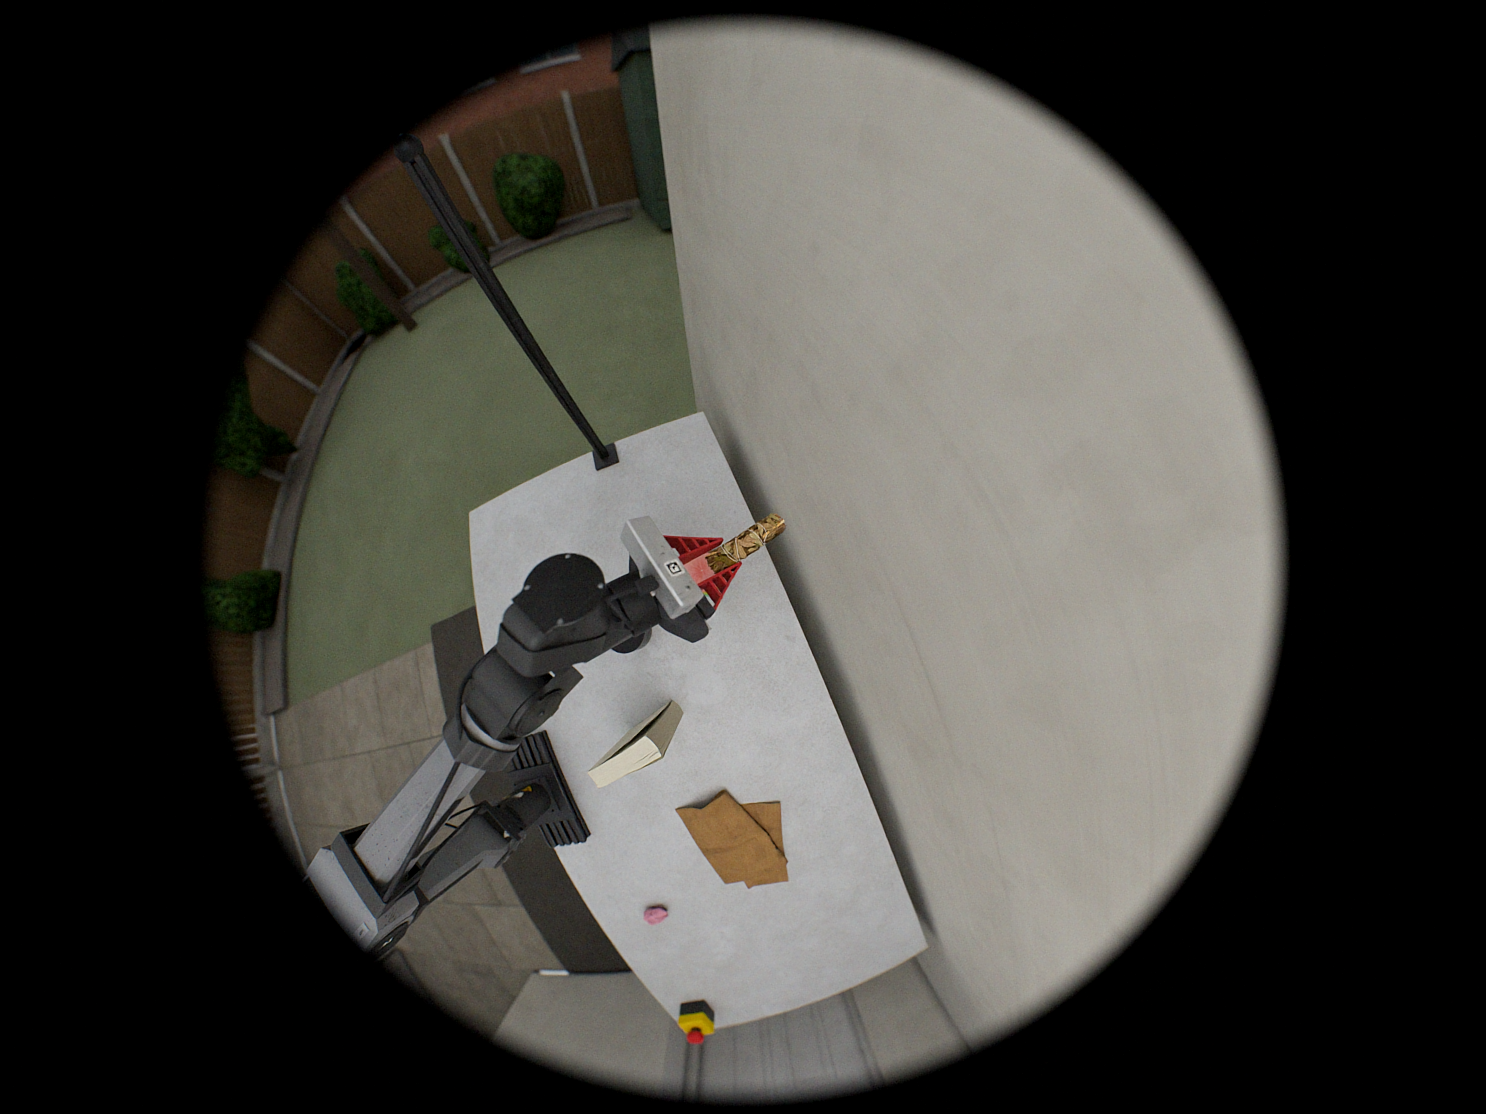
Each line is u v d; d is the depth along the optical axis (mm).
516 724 148
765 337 313
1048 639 115
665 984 293
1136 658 67
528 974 644
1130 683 69
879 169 81
